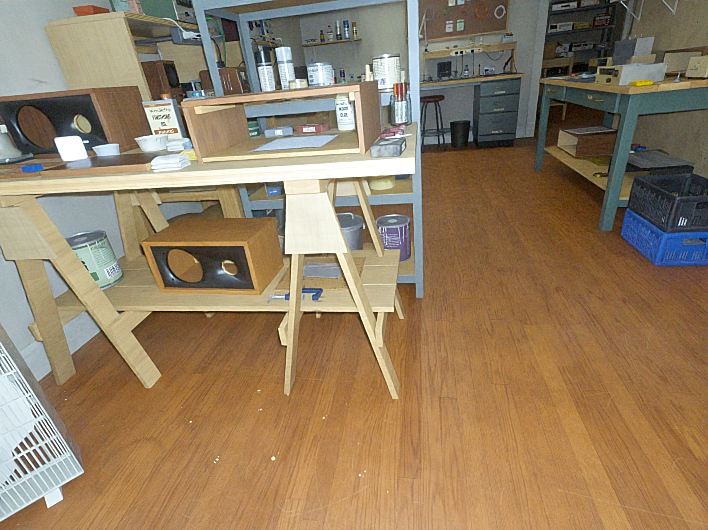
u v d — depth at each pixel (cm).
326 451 107.5
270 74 166.6
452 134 473.1
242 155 96.1
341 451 107.1
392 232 174.3
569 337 140.8
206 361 148.1
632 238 198.6
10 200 107.2
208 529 92.0
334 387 129.2
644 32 283.7
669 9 255.9
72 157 123.6
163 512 96.8
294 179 87.5
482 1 436.1
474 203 283.3
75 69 158.0
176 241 127.1
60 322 137.9
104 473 108.6
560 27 735.9
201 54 212.0
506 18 440.0
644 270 177.5
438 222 256.0
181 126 141.5
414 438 108.6
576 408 112.8
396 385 123.2
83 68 157.3
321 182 91.2
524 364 130.6
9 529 97.5
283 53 157.2
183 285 137.0
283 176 87.5
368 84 94.1
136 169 96.1
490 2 435.5
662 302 154.6
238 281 131.1
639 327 142.3
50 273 154.4
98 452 115.2
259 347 152.7
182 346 158.4
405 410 117.7
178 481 104.0
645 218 187.2
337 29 459.0
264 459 107.2
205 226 138.3
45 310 130.8
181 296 135.0
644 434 103.6
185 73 217.9
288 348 119.0
